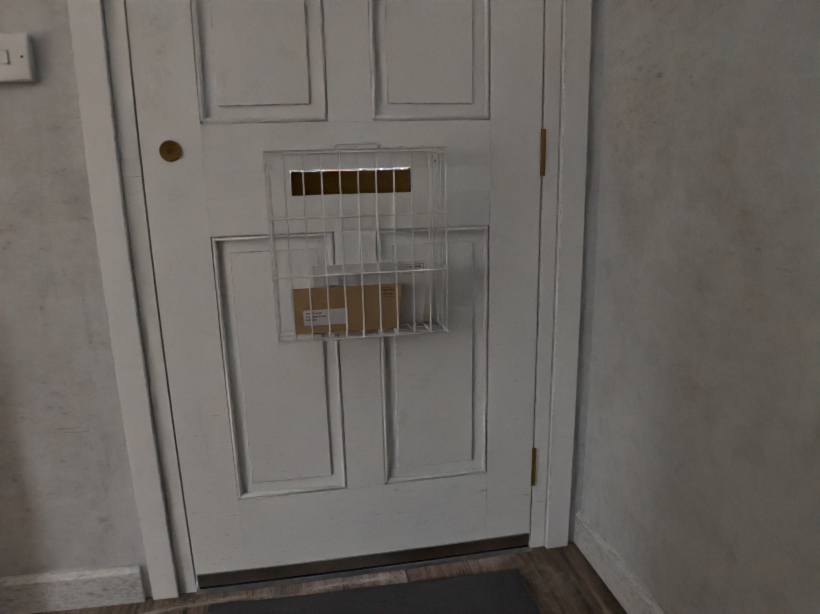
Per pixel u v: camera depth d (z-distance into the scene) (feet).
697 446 3.373
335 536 4.615
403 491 4.629
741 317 2.958
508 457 4.726
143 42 3.591
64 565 4.269
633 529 4.132
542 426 4.709
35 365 3.910
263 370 4.230
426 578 4.626
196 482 4.310
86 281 3.848
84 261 3.818
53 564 4.253
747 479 2.974
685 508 3.514
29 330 3.852
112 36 3.546
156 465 4.173
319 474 4.493
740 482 3.027
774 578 2.808
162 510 4.258
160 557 4.340
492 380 4.544
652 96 3.582
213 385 4.167
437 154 4.075
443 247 4.258
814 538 2.557
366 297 3.860
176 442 4.252
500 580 4.535
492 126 4.097
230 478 4.350
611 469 4.408
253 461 4.375
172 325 4.021
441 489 4.685
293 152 3.517
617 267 4.148
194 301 4.011
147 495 4.212
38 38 3.473
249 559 4.530
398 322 3.888
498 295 4.392
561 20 4.007
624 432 4.189
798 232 2.563
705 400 3.280
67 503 4.167
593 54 4.098
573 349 4.548
